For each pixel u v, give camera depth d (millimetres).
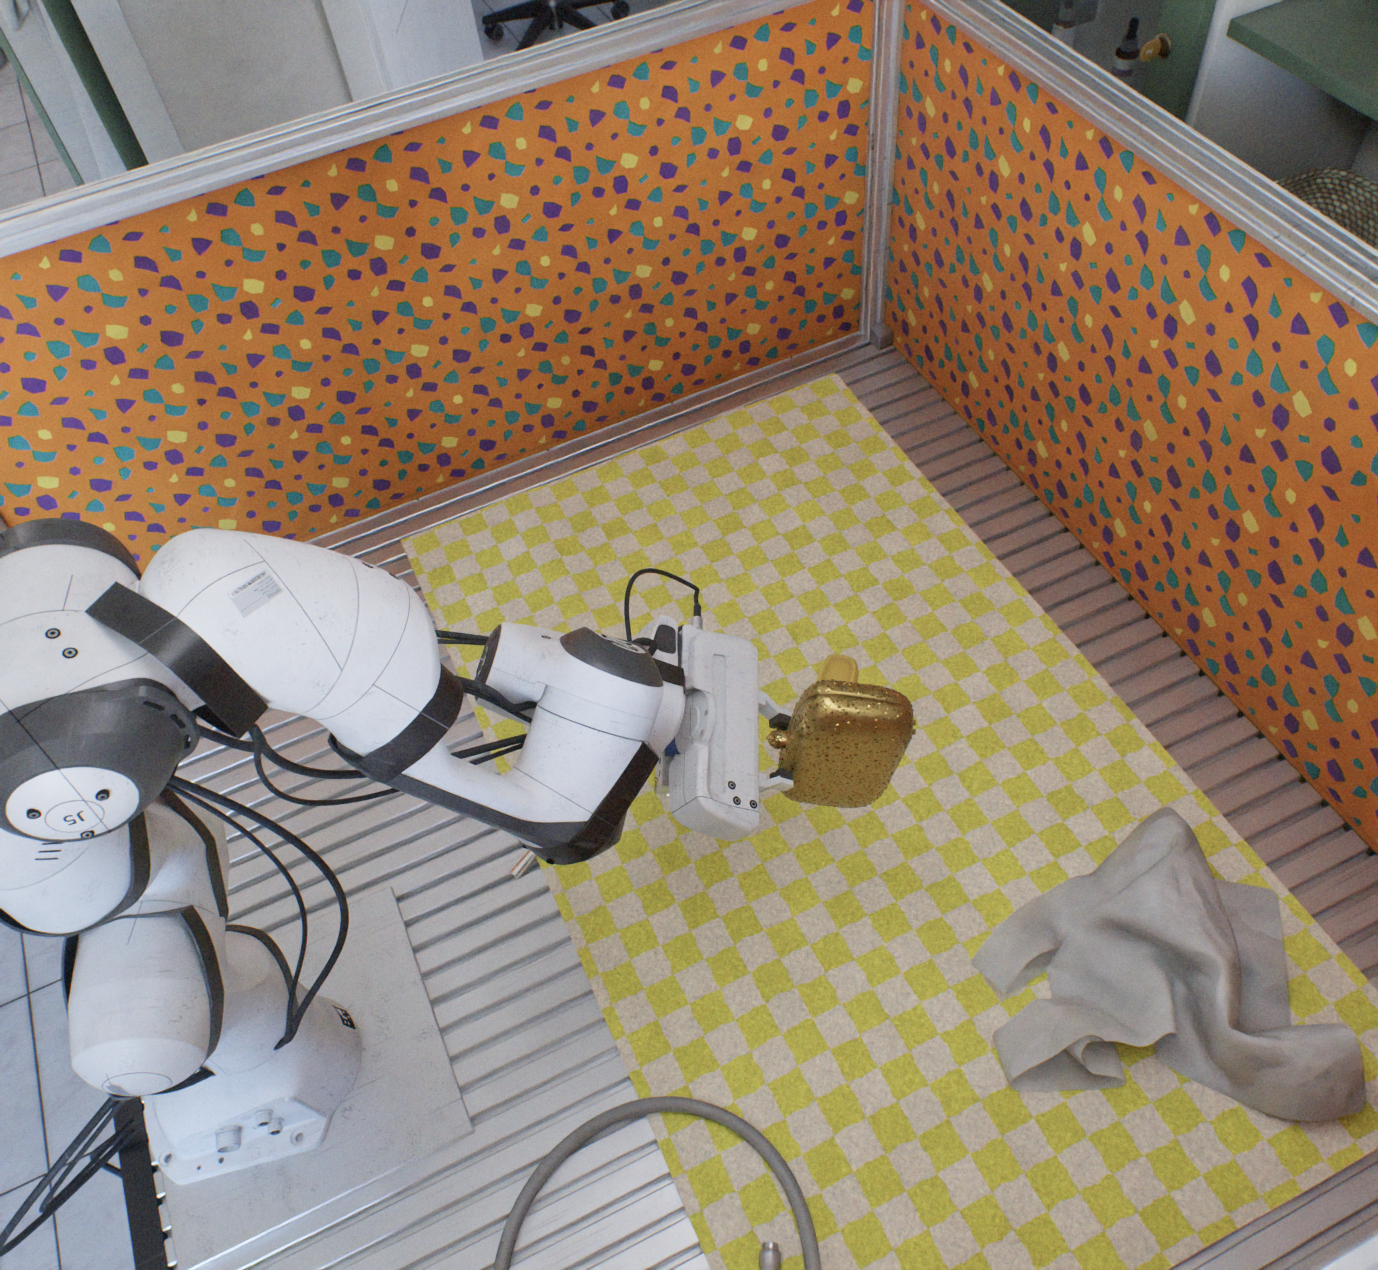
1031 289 1446
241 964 1030
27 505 1469
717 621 1536
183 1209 1145
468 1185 1144
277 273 1392
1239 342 1159
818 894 1292
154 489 1530
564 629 1548
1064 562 1548
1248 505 1238
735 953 1258
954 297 1620
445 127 1353
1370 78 1172
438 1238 1117
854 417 1748
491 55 4029
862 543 1595
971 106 1414
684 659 1114
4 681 656
